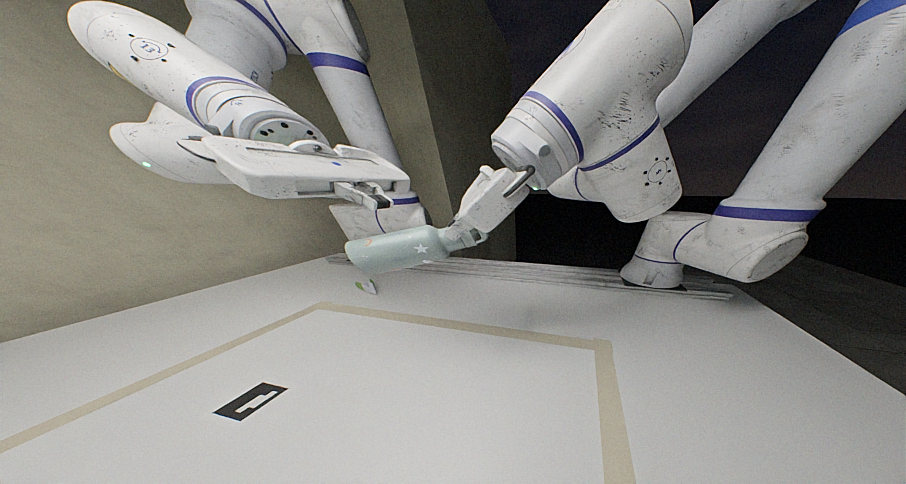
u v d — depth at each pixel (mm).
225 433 305
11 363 421
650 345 481
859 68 280
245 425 315
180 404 344
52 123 541
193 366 417
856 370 419
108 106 599
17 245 530
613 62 175
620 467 270
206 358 436
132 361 427
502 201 192
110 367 413
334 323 550
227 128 222
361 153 303
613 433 308
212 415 328
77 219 588
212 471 264
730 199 440
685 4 160
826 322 1745
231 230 854
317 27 467
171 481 255
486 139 1670
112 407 339
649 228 619
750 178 407
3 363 420
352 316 581
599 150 233
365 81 558
